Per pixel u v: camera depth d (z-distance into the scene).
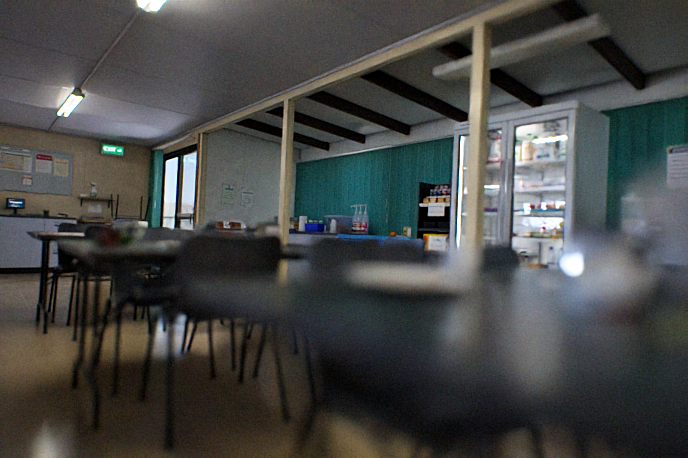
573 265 1.026
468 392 0.341
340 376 1.122
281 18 3.033
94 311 1.865
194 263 1.766
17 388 2.154
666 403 0.286
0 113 6.180
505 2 2.657
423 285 0.782
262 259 1.922
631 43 3.125
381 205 5.737
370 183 5.911
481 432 0.426
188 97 4.993
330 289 0.779
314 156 7.116
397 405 0.997
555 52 3.352
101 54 3.837
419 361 0.380
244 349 2.325
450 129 5.044
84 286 2.084
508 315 0.592
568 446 0.306
